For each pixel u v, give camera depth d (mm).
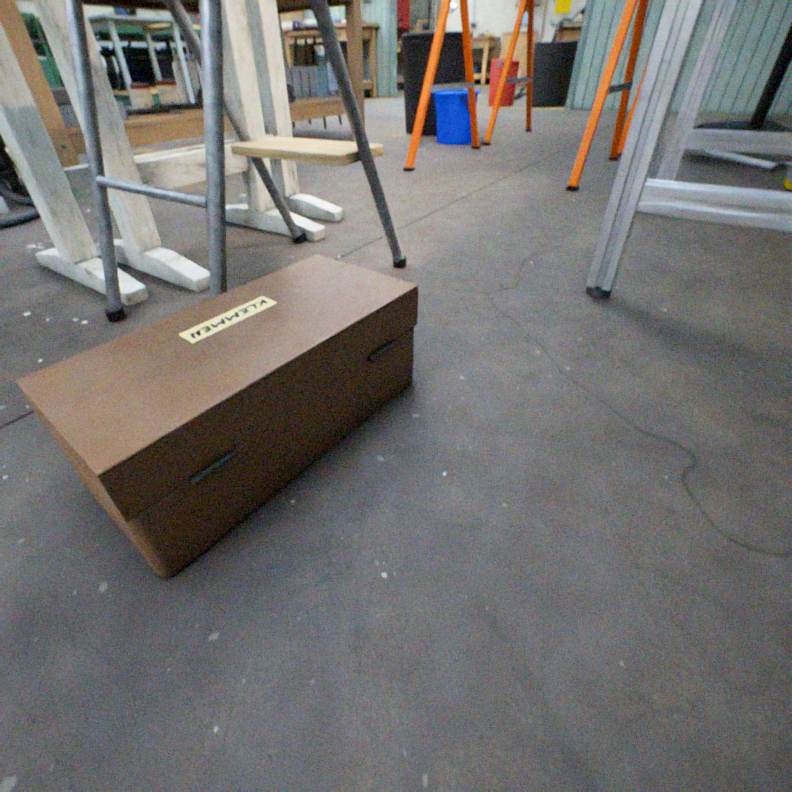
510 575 412
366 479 513
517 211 1402
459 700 331
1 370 719
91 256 985
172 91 2402
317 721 322
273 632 375
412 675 346
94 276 936
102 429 356
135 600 400
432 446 555
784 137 1169
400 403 626
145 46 6892
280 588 407
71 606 396
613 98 4049
